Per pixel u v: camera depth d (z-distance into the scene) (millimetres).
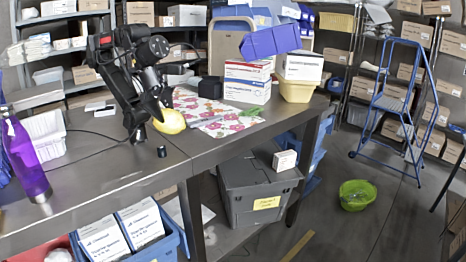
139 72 543
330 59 3117
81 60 2138
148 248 698
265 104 1093
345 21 2714
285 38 978
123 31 502
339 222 1703
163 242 730
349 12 3120
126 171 563
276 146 1306
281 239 1564
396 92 2551
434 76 2504
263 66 1002
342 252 1433
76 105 1894
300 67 1034
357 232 1594
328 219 1739
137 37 517
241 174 1057
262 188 1016
